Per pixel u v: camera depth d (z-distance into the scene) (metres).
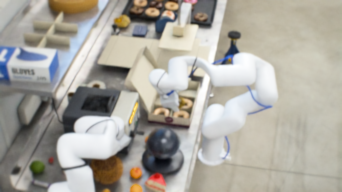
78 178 1.690
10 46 2.069
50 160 2.378
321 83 4.366
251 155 3.683
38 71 1.851
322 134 3.867
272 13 5.280
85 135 1.706
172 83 2.004
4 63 1.851
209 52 3.053
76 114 2.349
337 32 5.026
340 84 4.362
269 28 5.046
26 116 2.374
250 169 3.576
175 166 2.356
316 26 5.103
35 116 2.499
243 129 3.897
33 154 2.432
